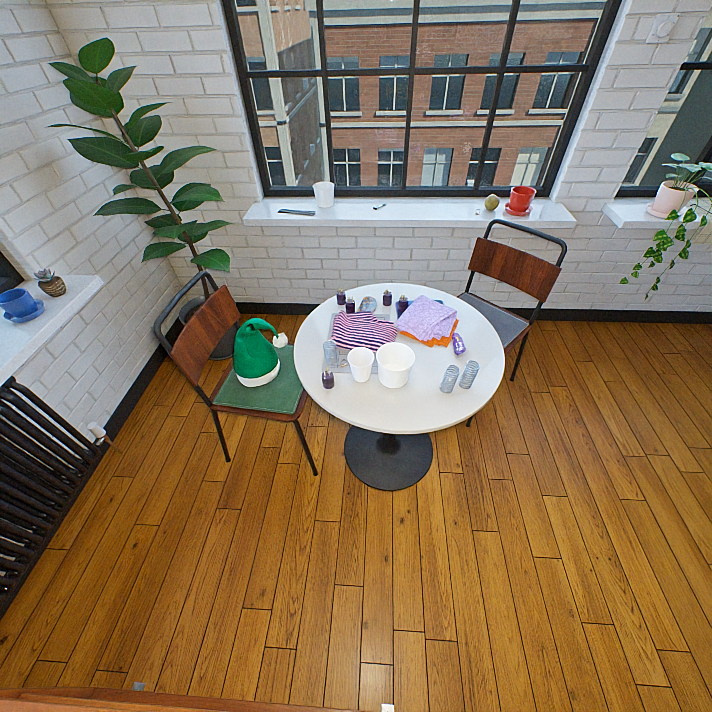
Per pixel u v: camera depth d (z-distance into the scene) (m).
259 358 1.349
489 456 1.672
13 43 1.256
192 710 0.812
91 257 1.624
